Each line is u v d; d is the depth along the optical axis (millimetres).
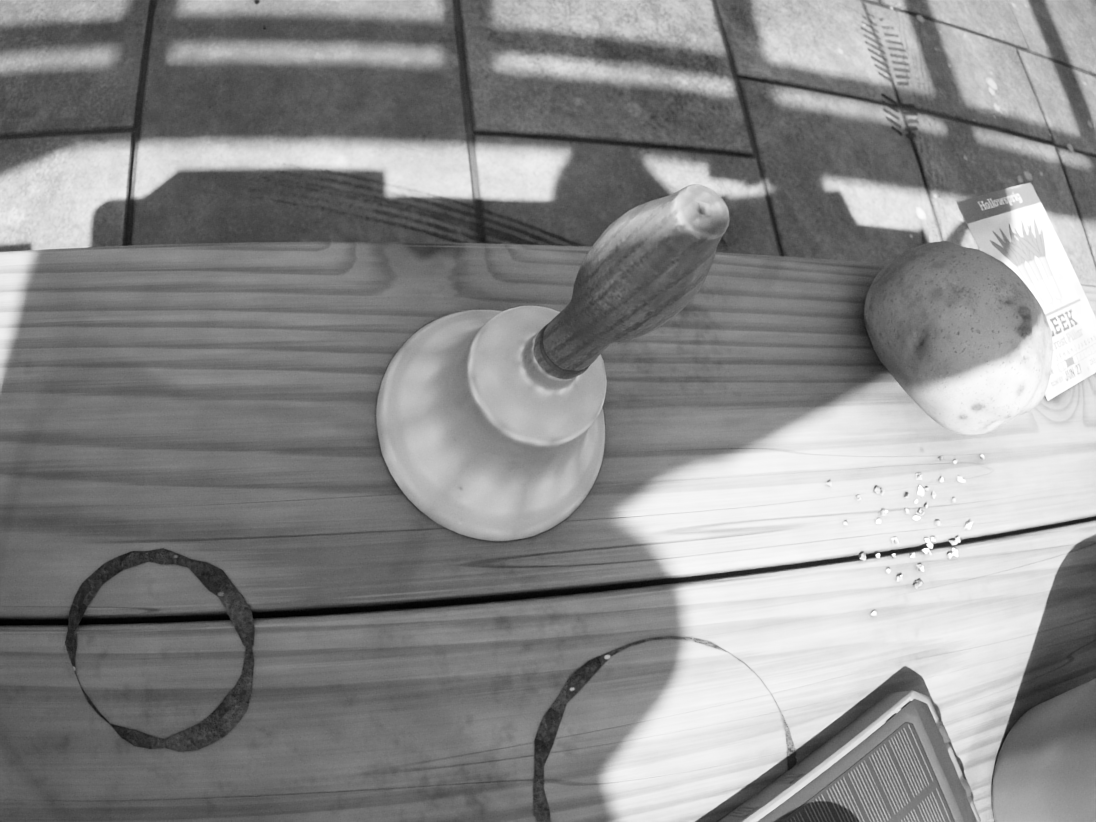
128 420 301
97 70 1126
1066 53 1883
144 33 1164
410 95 1263
